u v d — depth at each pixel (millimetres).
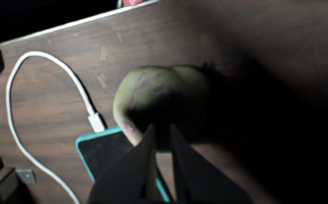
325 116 234
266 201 271
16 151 397
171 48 272
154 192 154
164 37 272
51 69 337
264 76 245
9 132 394
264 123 254
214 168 125
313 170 248
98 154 327
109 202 108
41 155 379
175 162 150
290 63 235
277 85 243
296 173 254
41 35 331
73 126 345
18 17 1272
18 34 772
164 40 273
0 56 126
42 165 382
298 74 234
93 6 1109
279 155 256
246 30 242
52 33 323
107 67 305
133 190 114
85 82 322
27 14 1248
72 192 370
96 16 298
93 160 332
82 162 353
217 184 114
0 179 382
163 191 305
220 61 257
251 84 251
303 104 238
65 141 356
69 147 356
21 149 387
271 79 243
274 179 263
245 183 275
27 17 1252
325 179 246
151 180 142
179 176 134
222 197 106
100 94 317
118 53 296
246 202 102
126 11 281
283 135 250
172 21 265
